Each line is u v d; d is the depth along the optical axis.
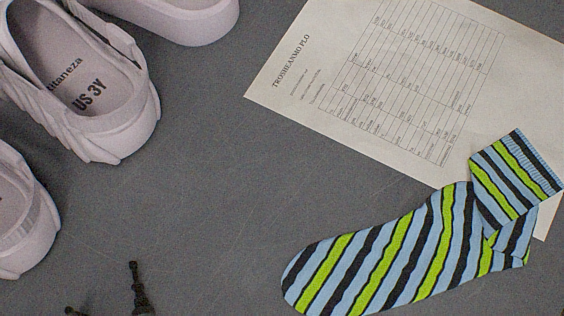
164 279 0.531
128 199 0.558
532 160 0.573
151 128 0.568
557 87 0.607
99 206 0.555
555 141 0.584
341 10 0.637
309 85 0.603
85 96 0.562
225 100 0.597
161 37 0.623
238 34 0.625
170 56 0.615
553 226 0.552
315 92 0.601
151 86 0.565
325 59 0.615
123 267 0.535
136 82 0.550
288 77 0.607
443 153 0.578
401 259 0.537
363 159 0.575
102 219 0.551
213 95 0.599
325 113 0.592
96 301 0.523
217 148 0.578
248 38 0.623
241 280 0.532
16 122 0.586
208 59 0.614
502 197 0.548
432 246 0.538
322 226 0.551
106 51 0.564
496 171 0.563
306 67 0.611
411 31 0.629
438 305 0.525
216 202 0.558
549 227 0.551
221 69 0.610
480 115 0.593
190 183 0.565
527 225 0.541
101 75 0.570
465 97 0.601
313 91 0.601
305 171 0.570
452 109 0.595
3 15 0.529
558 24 0.636
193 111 0.592
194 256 0.539
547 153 0.579
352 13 0.636
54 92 0.563
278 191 0.563
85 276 0.531
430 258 0.537
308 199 0.560
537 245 0.545
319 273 0.532
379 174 0.570
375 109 0.594
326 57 0.616
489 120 0.591
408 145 0.581
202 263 0.537
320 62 0.613
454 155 0.577
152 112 0.563
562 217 0.555
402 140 0.583
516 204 0.547
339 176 0.569
